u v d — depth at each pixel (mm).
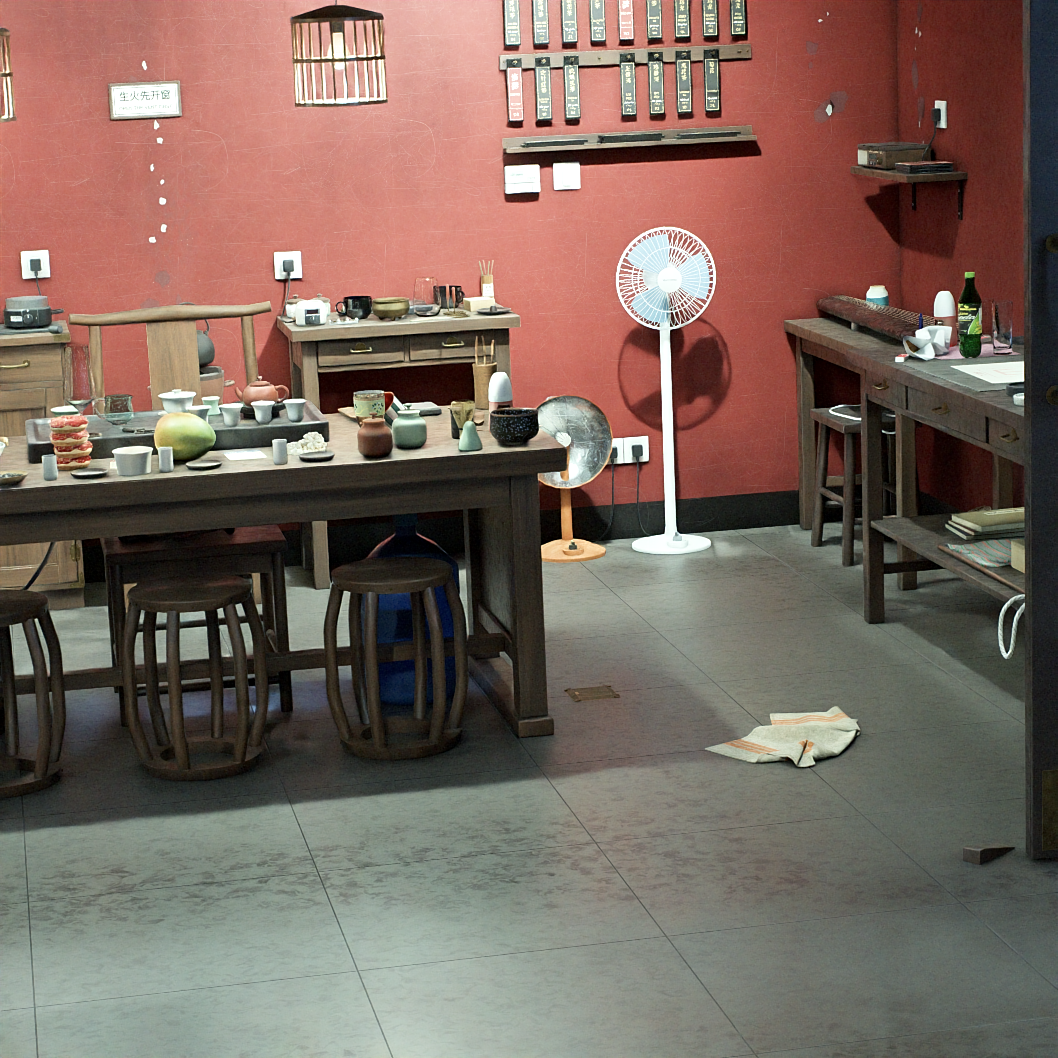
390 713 6739
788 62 8591
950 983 4766
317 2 8249
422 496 6328
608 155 8527
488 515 6836
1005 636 7264
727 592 7935
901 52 8618
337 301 8437
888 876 5351
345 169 8364
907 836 5597
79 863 5648
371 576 6298
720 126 8585
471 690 6931
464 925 5170
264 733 6602
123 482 6116
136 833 5838
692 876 5401
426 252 8466
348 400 8504
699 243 8643
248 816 5927
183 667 6528
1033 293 5152
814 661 7081
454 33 8354
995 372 6799
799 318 8760
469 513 6991
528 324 8577
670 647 7298
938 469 8587
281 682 6779
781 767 6130
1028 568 5281
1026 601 5308
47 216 8204
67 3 8097
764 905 5212
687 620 7603
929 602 7699
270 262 8370
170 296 8326
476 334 8155
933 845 5532
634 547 8585
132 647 6233
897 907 5170
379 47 6390
